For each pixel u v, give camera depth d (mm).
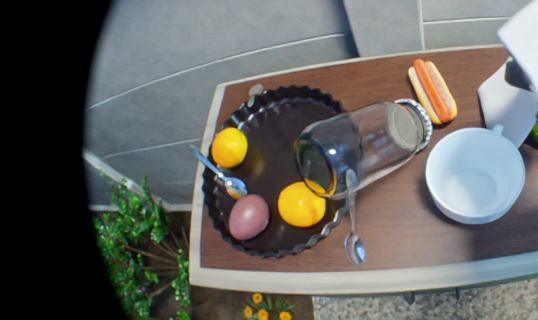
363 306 1214
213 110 550
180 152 890
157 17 430
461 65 602
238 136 468
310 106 553
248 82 578
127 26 405
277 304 1143
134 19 402
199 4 453
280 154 509
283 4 524
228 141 451
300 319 1161
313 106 553
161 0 402
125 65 489
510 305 1242
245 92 567
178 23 469
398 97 567
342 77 584
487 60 610
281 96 548
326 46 647
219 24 514
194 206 458
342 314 1191
